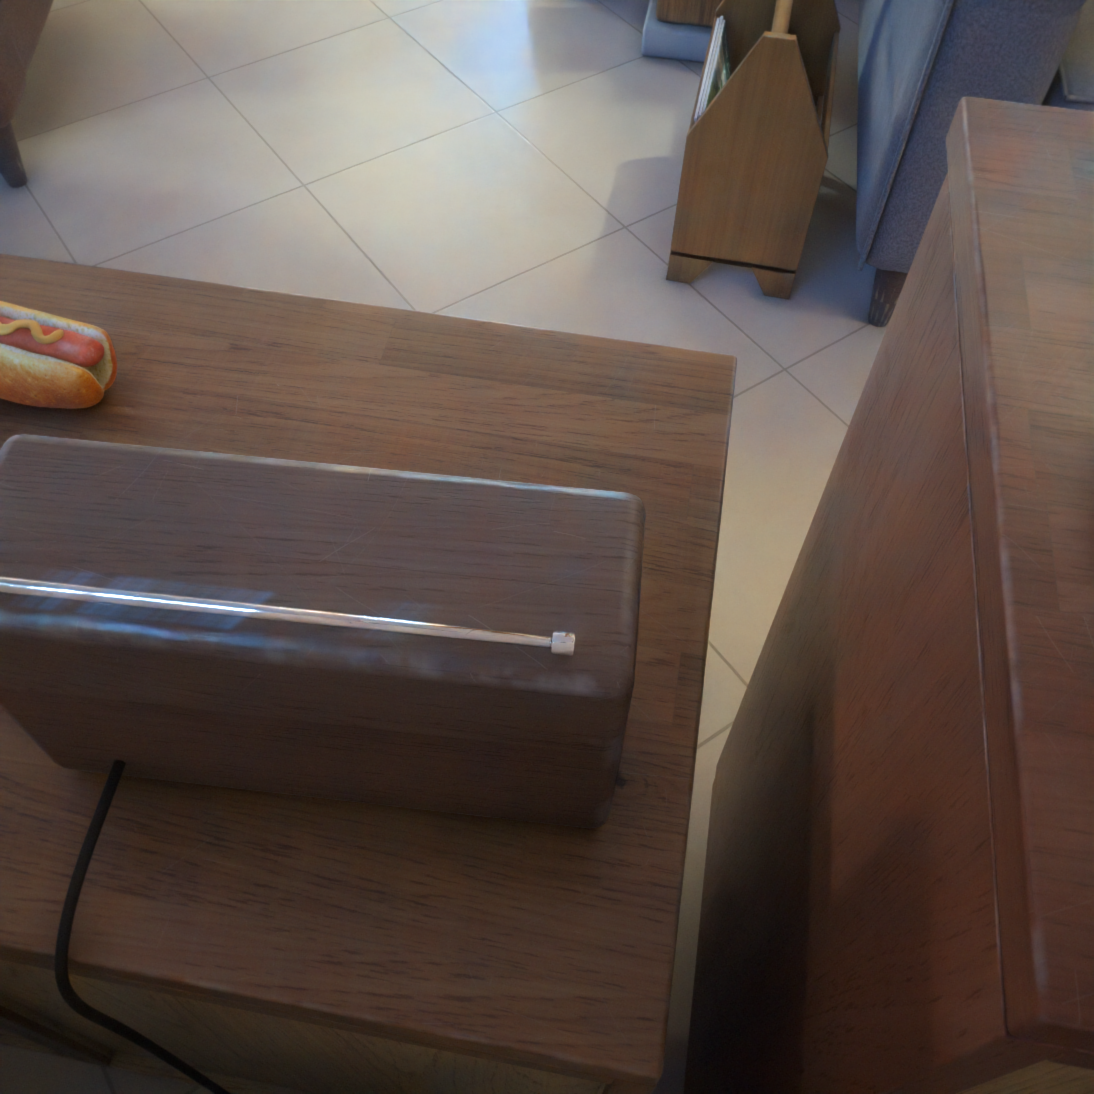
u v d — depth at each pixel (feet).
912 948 1.153
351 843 1.547
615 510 1.296
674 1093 3.292
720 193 4.984
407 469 1.956
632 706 1.684
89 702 1.341
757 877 2.267
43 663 1.257
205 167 5.964
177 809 1.571
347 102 6.358
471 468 1.960
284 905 1.493
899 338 1.708
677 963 3.519
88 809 1.568
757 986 2.058
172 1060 1.850
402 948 1.462
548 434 2.012
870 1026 1.263
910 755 1.278
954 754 1.118
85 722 1.399
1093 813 0.911
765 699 2.572
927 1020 1.069
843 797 1.592
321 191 5.857
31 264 2.264
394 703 1.241
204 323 2.169
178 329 2.158
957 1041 0.979
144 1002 1.964
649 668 1.724
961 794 1.076
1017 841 0.915
